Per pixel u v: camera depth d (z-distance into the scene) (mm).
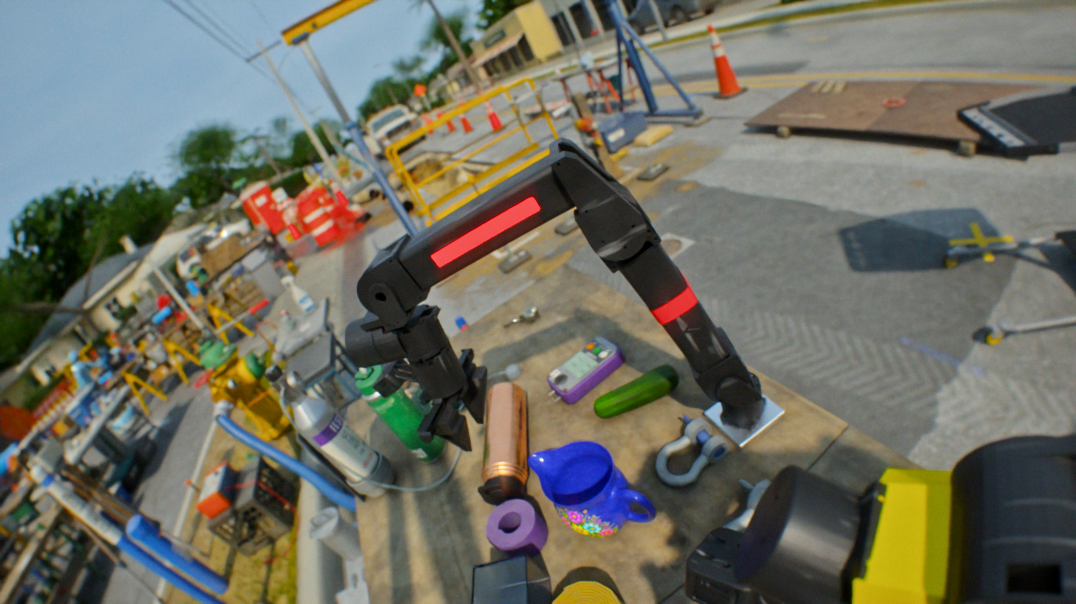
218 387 2177
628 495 475
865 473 434
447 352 521
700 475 554
